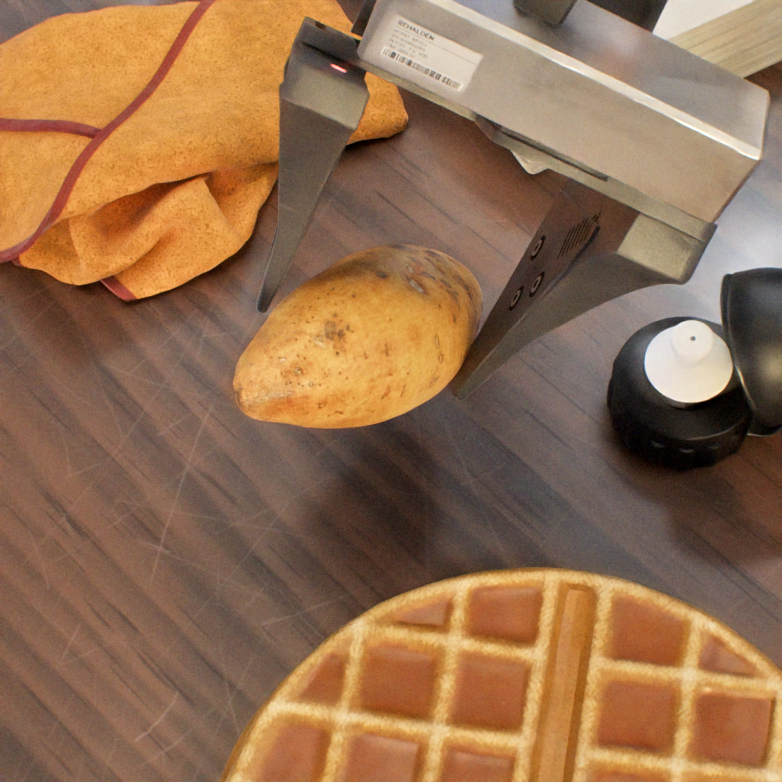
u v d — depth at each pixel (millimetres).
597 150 396
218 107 660
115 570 595
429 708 487
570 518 597
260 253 659
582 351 631
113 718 568
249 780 478
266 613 584
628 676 489
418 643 497
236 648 579
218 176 672
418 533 597
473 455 611
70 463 617
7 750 563
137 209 662
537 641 495
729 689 485
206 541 599
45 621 586
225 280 654
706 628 494
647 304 639
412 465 610
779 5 668
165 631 583
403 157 679
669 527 593
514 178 671
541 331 503
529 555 591
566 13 382
